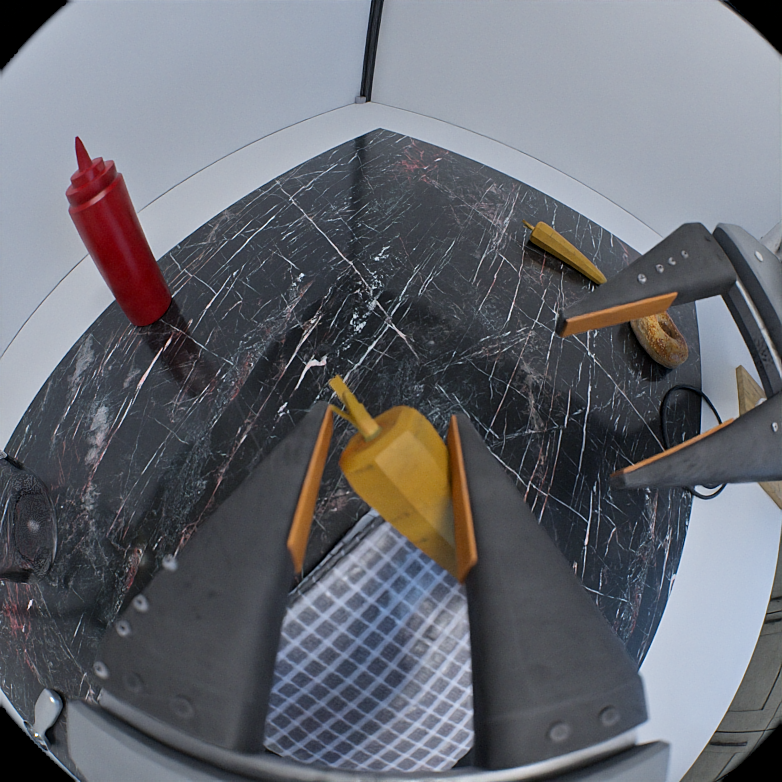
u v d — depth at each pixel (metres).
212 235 0.358
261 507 0.076
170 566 0.057
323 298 0.328
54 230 0.254
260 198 0.400
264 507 0.076
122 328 0.285
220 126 0.406
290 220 0.381
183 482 0.231
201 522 0.220
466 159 0.518
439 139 0.554
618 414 0.310
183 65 0.258
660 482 0.085
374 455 0.096
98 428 0.235
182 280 0.321
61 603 0.151
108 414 0.243
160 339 0.285
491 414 0.292
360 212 0.400
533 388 0.310
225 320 0.304
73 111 0.165
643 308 0.109
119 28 0.115
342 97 0.587
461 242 0.395
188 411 0.258
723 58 0.140
